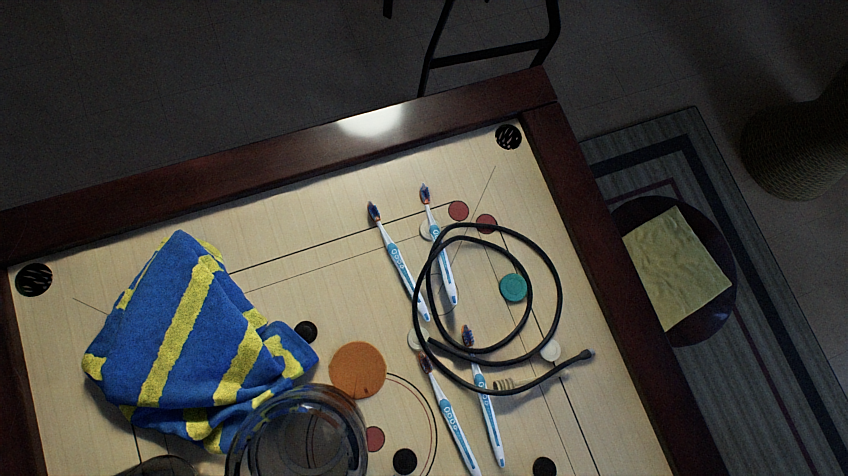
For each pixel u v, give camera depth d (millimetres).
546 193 721
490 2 1595
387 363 631
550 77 1555
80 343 590
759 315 1440
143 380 545
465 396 634
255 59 1435
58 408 570
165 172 634
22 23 1368
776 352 1418
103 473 560
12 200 1249
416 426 617
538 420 639
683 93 1607
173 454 574
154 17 1425
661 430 639
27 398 561
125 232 628
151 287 557
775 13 1746
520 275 684
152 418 562
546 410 643
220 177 642
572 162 717
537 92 738
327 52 1472
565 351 666
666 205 991
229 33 1444
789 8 1761
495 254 687
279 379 581
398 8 1543
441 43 1532
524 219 706
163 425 556
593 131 1527
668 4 1691
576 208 700
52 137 1302
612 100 1564
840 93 1246
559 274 692
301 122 1406
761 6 1745
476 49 1544
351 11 1518
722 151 1572
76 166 1291
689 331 931
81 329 594
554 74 1559
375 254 665
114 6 1417
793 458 1348
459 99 718
